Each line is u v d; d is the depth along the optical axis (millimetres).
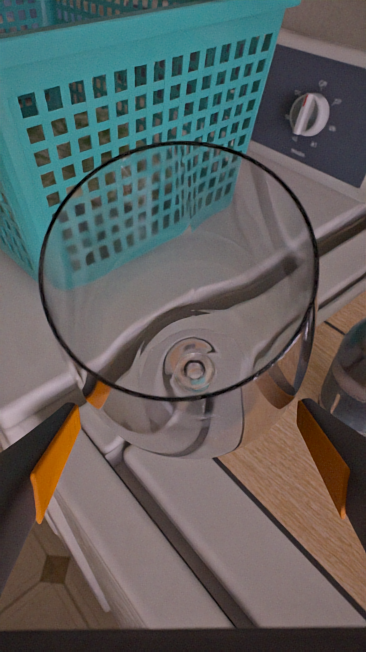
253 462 354
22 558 1134
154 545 311
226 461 354
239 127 532
